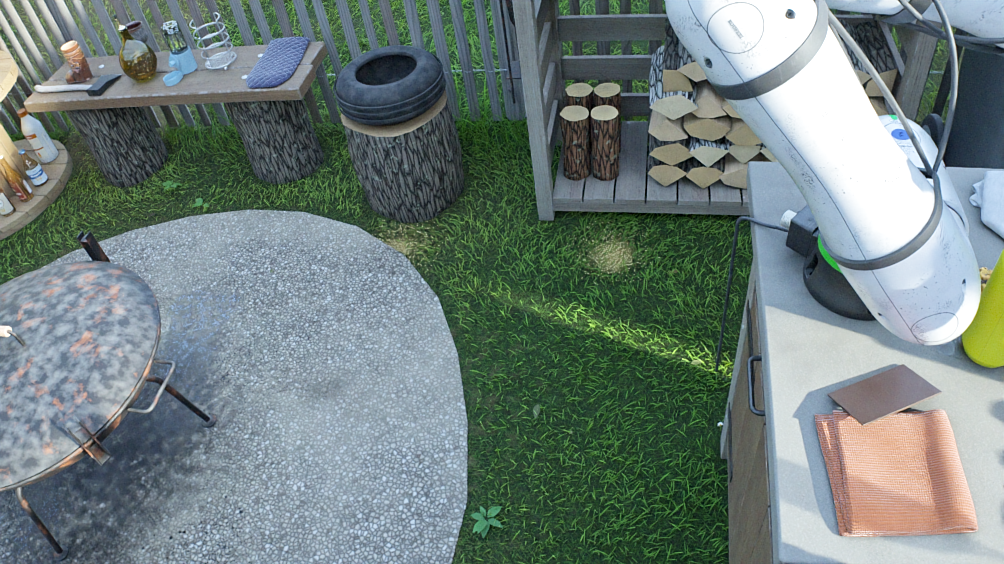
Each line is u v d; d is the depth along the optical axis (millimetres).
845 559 764
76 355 1606
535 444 1895
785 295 1027
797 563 773
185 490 1909
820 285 998
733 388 1600
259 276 2447
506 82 2770
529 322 2178
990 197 1070
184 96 2516
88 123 2702
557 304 2213
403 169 2366
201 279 2473
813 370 936
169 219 2733
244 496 1879
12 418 1504
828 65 572
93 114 2669
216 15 2703
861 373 923
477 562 1695
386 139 2296
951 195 784
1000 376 890
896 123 863
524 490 1809
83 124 2714
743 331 1468
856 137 610
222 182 2851
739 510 1387
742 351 1484
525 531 1734
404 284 2340
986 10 677
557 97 2588
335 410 2037
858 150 617
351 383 2095
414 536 1753
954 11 687
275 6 2640
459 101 3033
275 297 2370
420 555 1718
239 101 2498
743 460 1377
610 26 2376
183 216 2734
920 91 1890
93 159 3106
